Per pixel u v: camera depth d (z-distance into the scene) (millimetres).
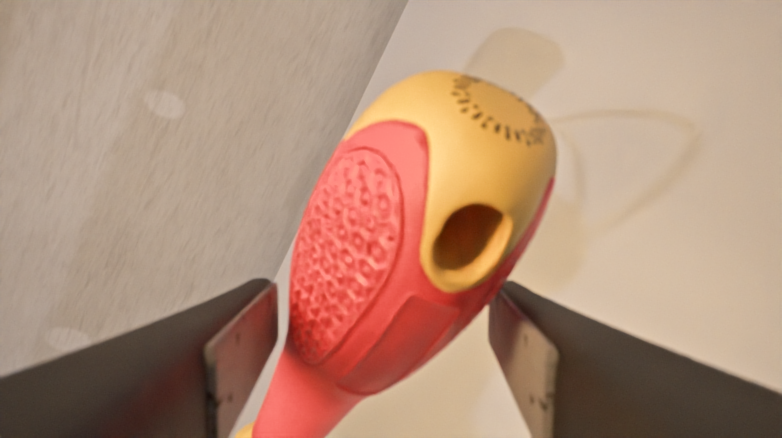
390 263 66
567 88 458
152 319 957
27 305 887
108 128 828
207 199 910
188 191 896
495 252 65
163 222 903
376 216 66
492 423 403
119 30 787
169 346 59
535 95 491
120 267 909
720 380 51
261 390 800
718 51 349
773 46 320
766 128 307
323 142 933
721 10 358
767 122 308
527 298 83
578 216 400
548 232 420
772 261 281
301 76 883
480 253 67
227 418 66
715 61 349
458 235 70
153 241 909
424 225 62
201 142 875
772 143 301
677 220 333
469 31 635
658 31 396
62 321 913
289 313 92
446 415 448
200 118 861
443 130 62
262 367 85
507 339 82
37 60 771
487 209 70
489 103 65
